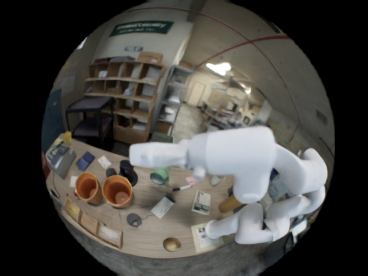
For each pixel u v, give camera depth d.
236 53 1.728
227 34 0.965
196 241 0.292
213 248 0.262
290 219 0.809
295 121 2.910
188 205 0.469
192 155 0.148
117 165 0.481
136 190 0.424
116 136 1.592
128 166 0.391
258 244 0.668
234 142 0.115
